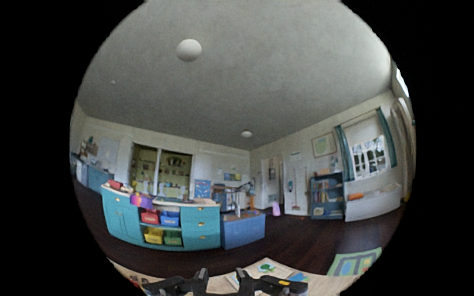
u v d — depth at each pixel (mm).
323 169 2162
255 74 1409
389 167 622
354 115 1618
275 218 2534
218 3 344
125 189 765
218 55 1074
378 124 972
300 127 2942
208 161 3851
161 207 1154
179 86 1500
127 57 505
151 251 545
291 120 2619
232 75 1429
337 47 598
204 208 1236
